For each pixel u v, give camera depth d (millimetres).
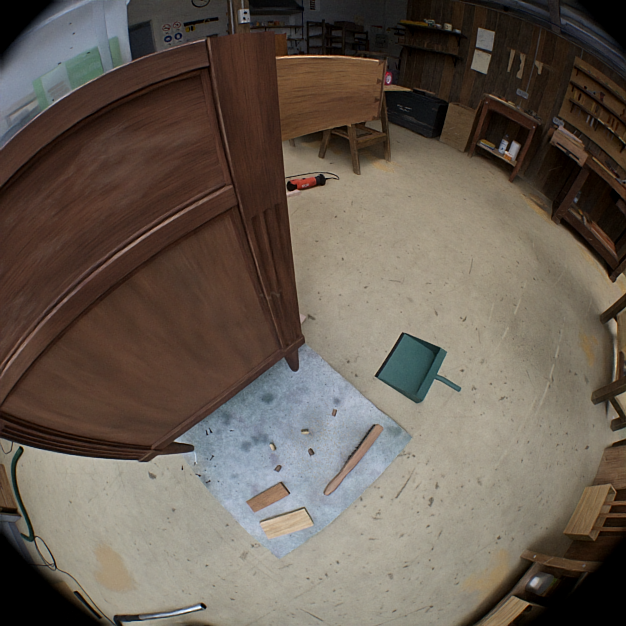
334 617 308
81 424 224
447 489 633
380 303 1099
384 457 679
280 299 419
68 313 150
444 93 2138
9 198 62
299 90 234
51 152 76
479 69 1550
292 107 248
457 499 600
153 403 345
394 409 836
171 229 198
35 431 138
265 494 596
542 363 883
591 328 963
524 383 840
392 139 2267
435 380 891
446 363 930
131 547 403
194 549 480
